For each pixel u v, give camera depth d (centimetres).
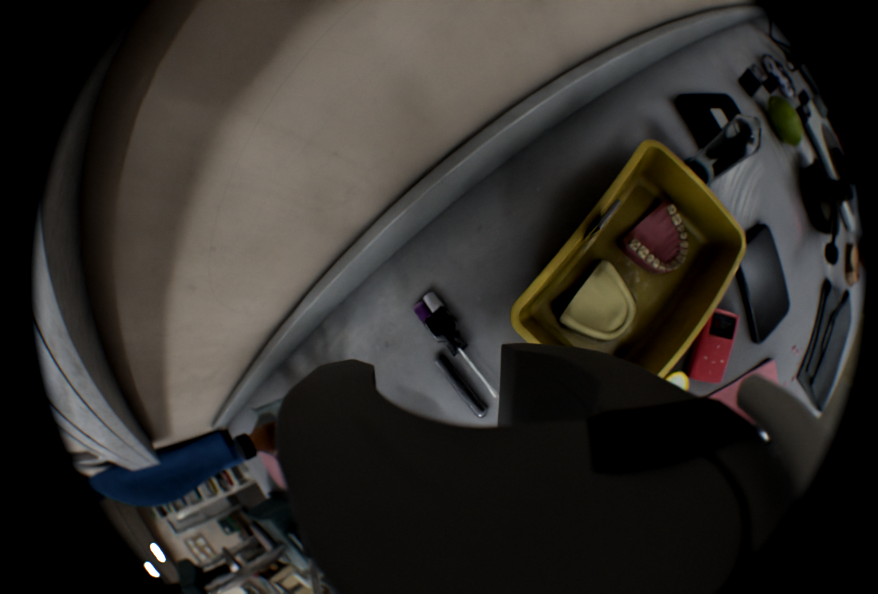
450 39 10.1
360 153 14.9
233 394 35.3
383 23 7.6
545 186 21.5
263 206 13.2
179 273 11.3
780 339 10.5
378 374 27.8
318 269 23.8
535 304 21.3
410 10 7.5
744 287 13.0
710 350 14.3
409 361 26.3
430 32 9.2
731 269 11.2
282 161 11.5
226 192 10.3
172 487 26.6
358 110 11.8
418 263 26.0
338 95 10.2
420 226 25.0
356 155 14.8
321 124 11.2
